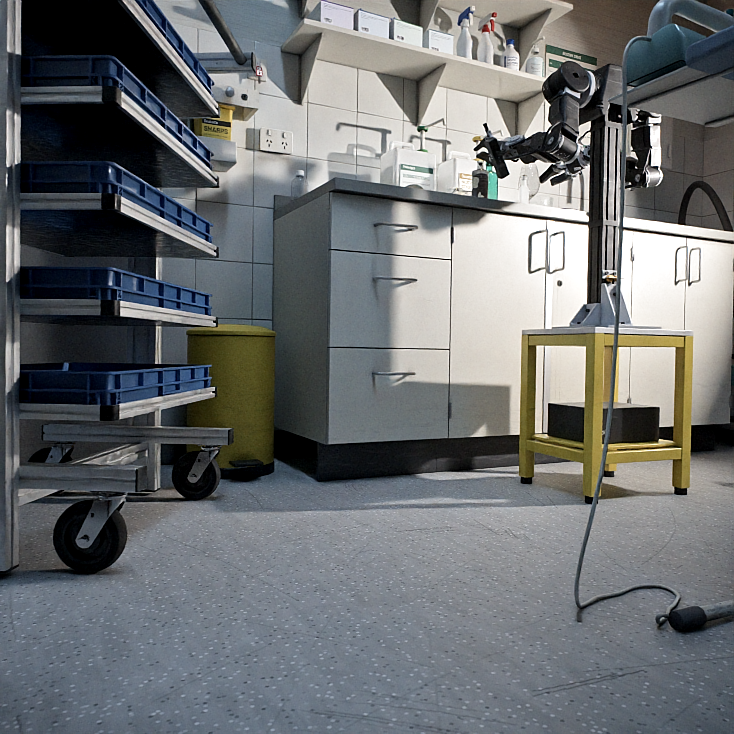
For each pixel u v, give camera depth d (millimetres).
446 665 859
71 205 1164
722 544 1426
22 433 1909
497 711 751
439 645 917
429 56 2453
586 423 1795
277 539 1413
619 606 1068
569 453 1859
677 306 2606
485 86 2723
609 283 1970
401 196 2026
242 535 1439
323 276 2004
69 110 1202
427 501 1790
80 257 1966
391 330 2052
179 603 1053
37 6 1199
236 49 1681
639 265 2510
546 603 1076
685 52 1038
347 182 1946
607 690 802
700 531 1528
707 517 1661
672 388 2606
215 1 2326
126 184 1249
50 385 1193
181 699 766
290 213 2270
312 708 751
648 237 2527
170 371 1490
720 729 722
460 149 2787
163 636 932
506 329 2245
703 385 2684
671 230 2544
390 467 2142
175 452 2296
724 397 2742
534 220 2285
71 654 874
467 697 780
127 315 1216
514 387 2266
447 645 917
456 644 921
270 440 2151
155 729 706
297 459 2435
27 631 942
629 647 920
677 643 935
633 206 3235
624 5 3173
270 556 1297
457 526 1540
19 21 1158
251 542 1388
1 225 1132
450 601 1078
